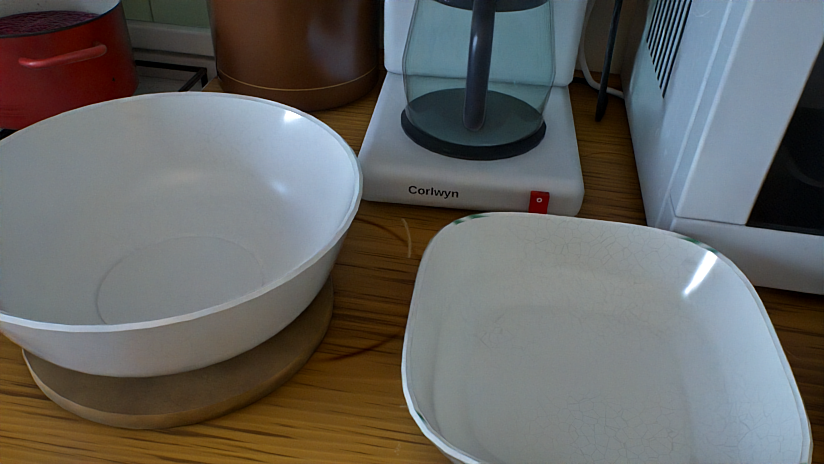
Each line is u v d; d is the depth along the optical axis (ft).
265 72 2.042
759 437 1.103
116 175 1.512
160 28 2.400
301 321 1.360
